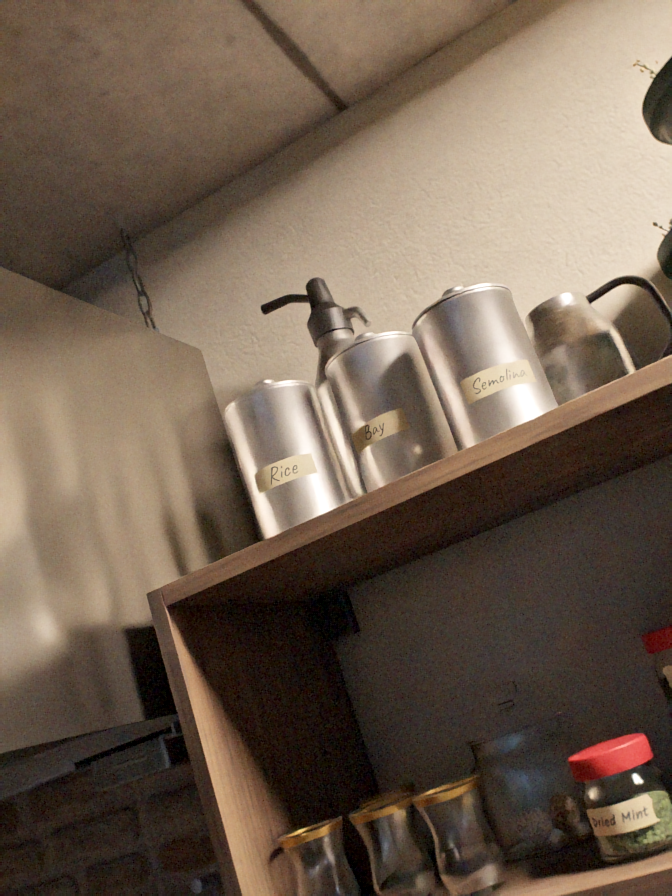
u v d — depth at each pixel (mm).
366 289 1137
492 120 1092
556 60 1067
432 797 713
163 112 1079
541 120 1065
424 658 1020
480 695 987
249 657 896
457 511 838
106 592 834
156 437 1023
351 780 975
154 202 1237
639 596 929
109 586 841
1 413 808
